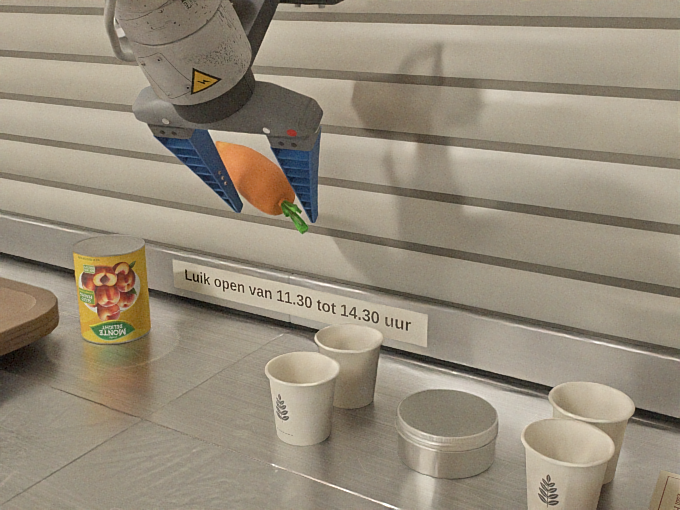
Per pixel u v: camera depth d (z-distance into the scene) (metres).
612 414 0.657
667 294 0.701
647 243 0.694
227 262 0.946
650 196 0.682
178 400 0.764
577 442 0.608
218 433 0.708
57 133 1.041
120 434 0.707
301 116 0.578
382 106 0.789
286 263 0.904
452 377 0.810
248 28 0.610
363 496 0.621
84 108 1.009
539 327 0.765
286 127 0.580
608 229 0.710
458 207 0.779
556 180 0.720
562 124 0.704
